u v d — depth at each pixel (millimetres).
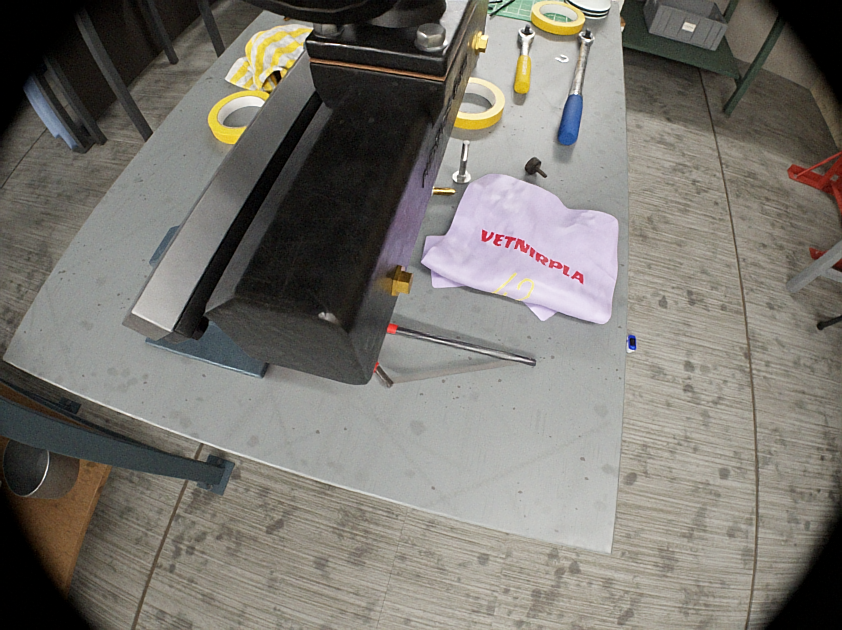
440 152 364
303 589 1033
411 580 1053
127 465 745
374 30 257
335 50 256
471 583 1052
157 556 1052
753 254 1574
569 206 546
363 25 260
